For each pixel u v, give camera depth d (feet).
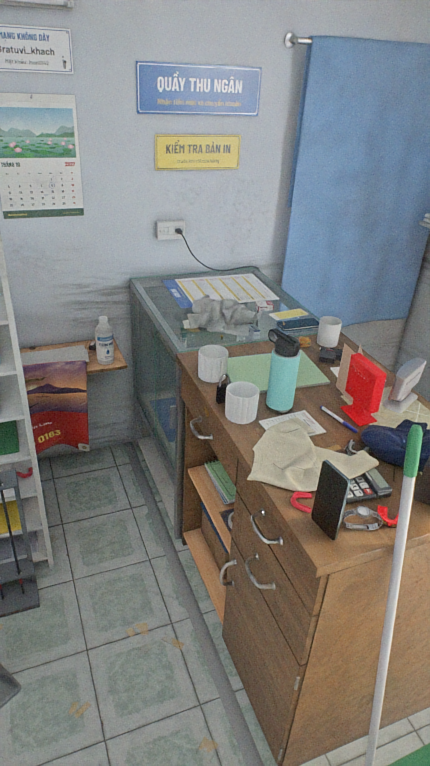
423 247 8.948
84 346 7.706
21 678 5.677
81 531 7.424
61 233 6.967
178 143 6.915
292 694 4.310
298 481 4.124
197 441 6.425
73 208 6.851
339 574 3.593
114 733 5.274
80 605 6.450
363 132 7.492
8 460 5.770
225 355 5.362
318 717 4.695
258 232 8.009
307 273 8.378
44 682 5.655
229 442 4.628
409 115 7.617
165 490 7.972
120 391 8.545
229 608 5.551
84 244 7.148
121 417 8.810
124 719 5.388
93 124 6.456
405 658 4.740
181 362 5.632
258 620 4.790
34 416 7.261
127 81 6.357
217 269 7.840
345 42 6.772
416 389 10.118
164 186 7.147
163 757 5.120
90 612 6.378
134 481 8.332
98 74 6.211
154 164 6.955
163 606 6.500
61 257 7.124
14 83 5.958
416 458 3.330
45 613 6.335
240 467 4.629
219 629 6.283
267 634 4.632
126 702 5.529
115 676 5.750
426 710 5.626
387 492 4.023
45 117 6.224
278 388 4.761
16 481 5.570
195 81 6.614
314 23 6.797
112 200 6.992
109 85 6.309
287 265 8.145
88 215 6.976
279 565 4.159
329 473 3.511
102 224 7.102
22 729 5.259
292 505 3.928
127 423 8.918
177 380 6.060
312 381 5.386
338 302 8.816
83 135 6.477
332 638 4.029
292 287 8.405
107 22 5.987
